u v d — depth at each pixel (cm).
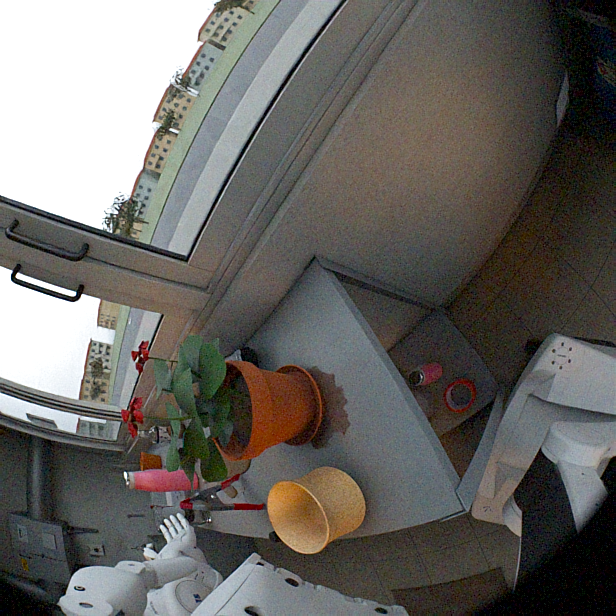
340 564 55.3
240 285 42.9
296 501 21.3
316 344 35.0
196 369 29.2
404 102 29.2
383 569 38.8
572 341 22.5
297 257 42.5
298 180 35.7
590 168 31.1
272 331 45.0
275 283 45.0
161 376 26.8
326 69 27.1
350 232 42.4
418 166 37.4
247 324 50.5
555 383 22.8
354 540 62.0
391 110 29.7
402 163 36.1
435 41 22.9
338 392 28.7
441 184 41.7
